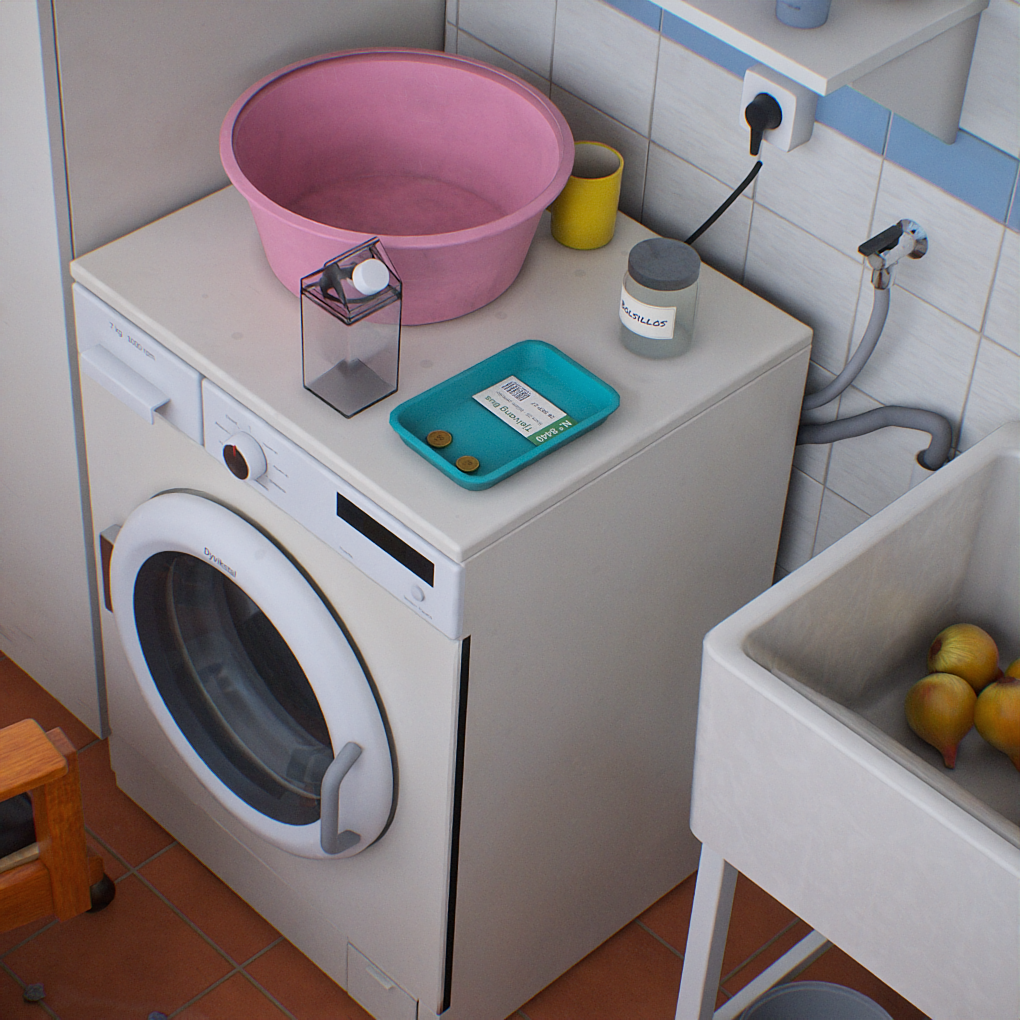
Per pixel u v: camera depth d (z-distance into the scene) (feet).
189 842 10.118
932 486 7.884
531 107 8.689
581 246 8.762
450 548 7.621
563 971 9.791
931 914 7.088
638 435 8.046
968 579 8.372
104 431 8.975
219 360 8.211
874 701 8.255
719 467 8.537
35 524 9.803
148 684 9.339
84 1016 9.595
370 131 8.958
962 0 7.443
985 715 7.983
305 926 9.674
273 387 8.122
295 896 9.615
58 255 8.640
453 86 8.864
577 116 9.157
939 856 6.926
